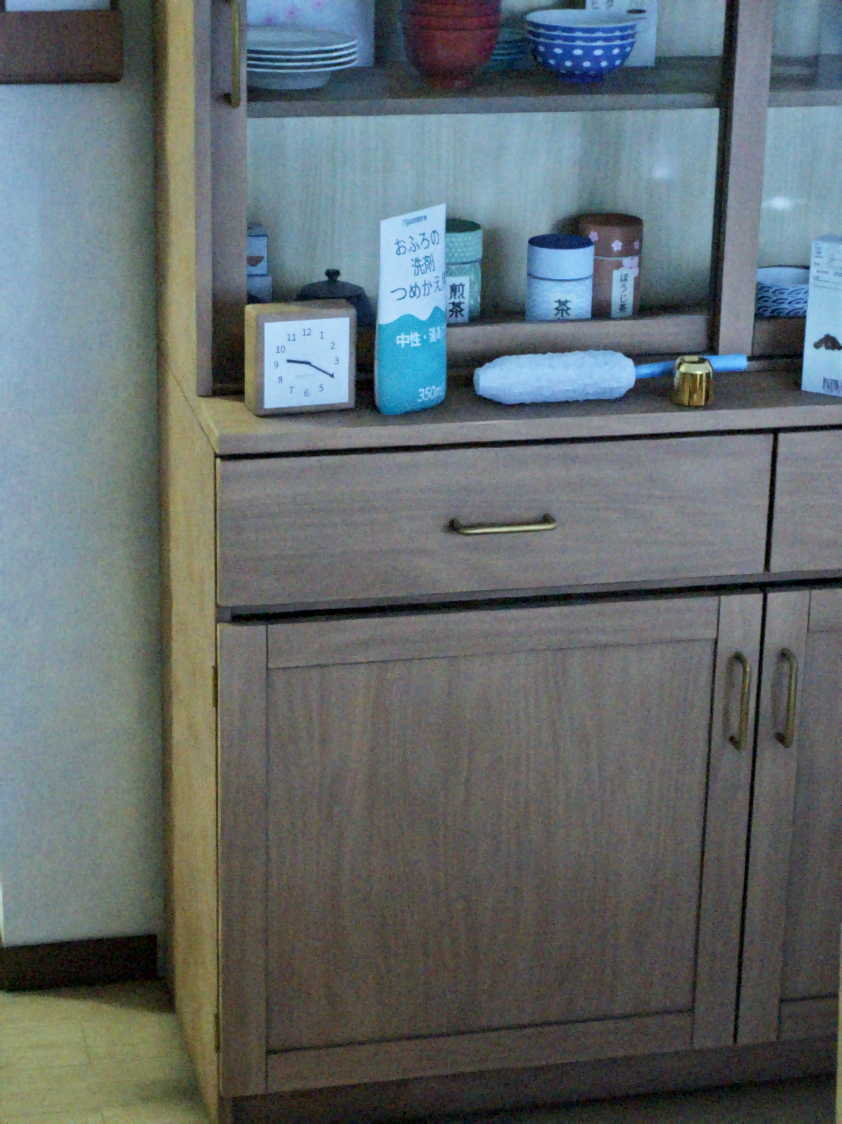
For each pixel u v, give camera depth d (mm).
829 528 3092
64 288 3278
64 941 3575
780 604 3111
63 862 3536
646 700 3120
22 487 3351
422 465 2950
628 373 3029
